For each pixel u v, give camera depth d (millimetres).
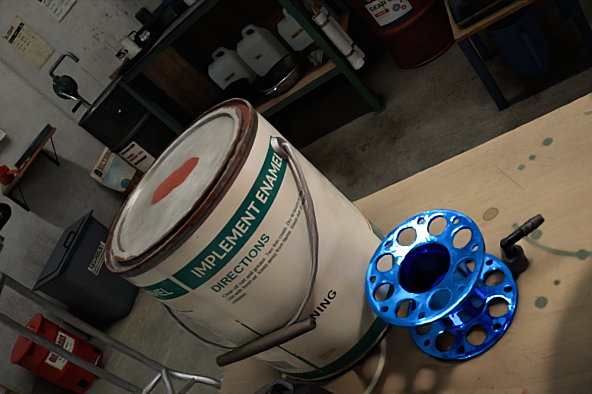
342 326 333
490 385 269
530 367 259
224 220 273
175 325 2065
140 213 345
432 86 1870
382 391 322
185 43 2617
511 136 393
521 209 339
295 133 2479
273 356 345
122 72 2106
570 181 321
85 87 2985
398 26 1908
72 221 2926
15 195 2676
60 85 2483
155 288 296
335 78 2579
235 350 325
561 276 282
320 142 2225
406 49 1989
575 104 360
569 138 345
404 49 1994
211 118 367
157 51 1988
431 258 323
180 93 2892
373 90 2192
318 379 365
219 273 284
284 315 312
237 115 321
